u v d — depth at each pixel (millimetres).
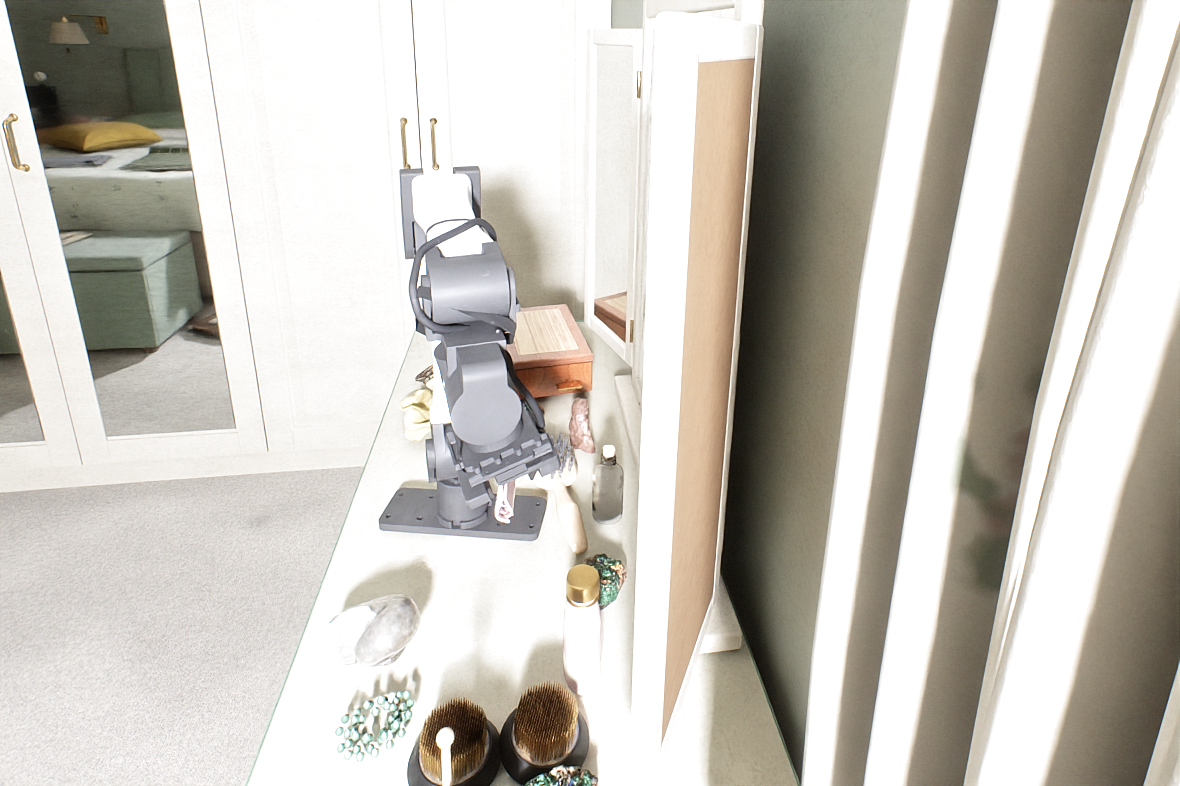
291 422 2006
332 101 1762
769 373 670
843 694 231
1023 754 139
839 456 214
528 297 2013
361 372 1996
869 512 211
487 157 1872
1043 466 128
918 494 171
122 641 1503
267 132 1760
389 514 824
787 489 628
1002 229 148
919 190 182
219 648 1493
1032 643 133
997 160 145
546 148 1891
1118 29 132
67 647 1485
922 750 187
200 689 1400
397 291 1948
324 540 1816
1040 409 128
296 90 1740
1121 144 111
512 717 576
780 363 640
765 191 672
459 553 779
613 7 1794
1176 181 104
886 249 190
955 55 171
